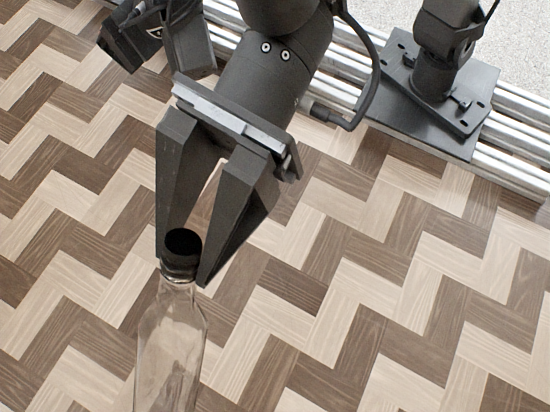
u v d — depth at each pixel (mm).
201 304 690
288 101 385
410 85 817
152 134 824
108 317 678
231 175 354
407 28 2134
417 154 815
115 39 719
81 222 745
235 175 353
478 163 780
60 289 695
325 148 817
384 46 877
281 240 738
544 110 824
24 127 826
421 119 802
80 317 677
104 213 753
